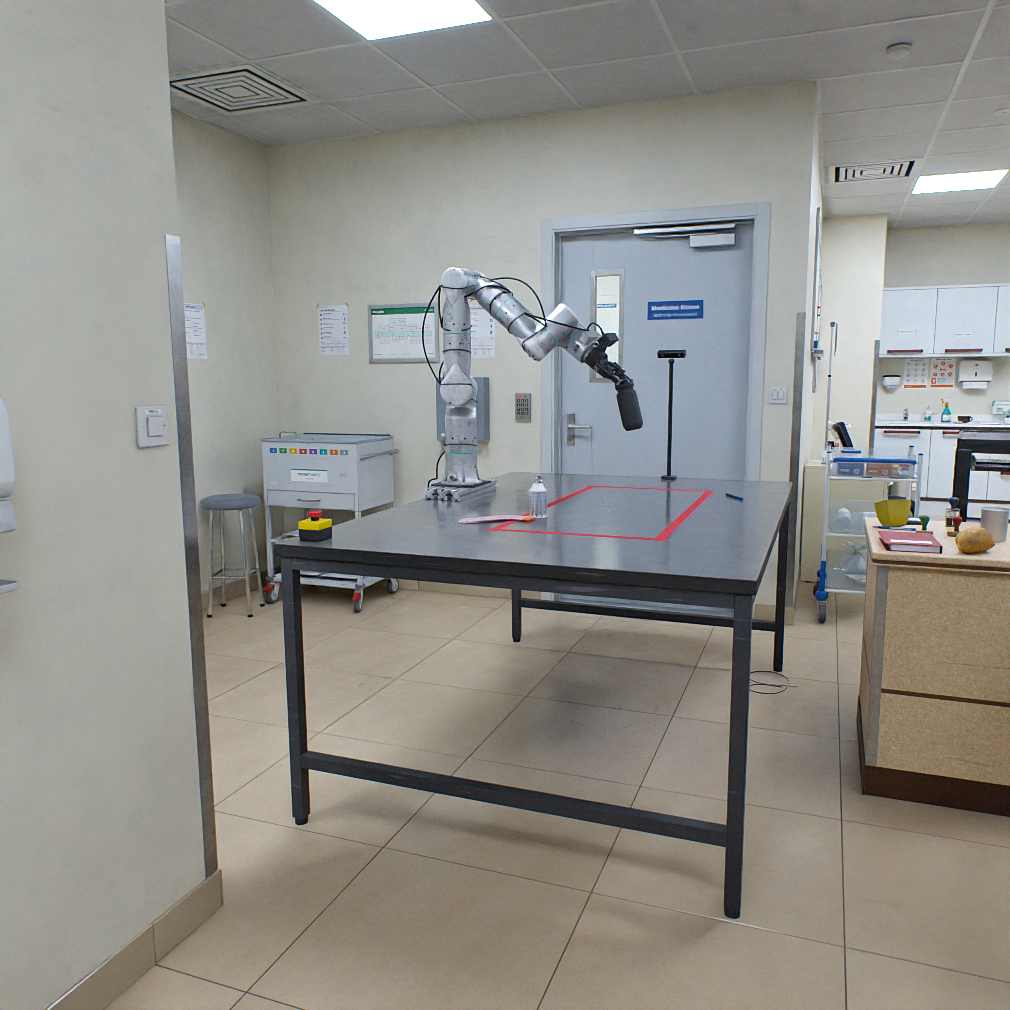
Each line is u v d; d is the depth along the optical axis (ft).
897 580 8.254
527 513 9.364
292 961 6.241
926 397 27.115
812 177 13.892
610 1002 5.813
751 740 9.973
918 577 8.183
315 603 16.159
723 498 10.422
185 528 6.315
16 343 4.940
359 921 6.695
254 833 8.000
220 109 14.479
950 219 25.298
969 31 11.435
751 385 14.224
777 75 13.067
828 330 25.215
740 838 6.585
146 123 5.784
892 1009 5.733
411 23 11.049
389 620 14.997
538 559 7.003
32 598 5.121
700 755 9.587
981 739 8.185
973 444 10.426
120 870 5.881
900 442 25.809
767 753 9.628
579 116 14.639
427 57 12.245
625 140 14.421
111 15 5.467
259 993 5.918
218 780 9.061
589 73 12.932
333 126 15.574
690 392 14.965
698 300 14.686
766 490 11.124
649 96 14.011
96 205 5.426
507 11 10.721
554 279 15.205
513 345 15.648
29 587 5.098
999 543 8.591
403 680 12.020
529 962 6.215
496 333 15.734
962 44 11.884
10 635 4.993
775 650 12.248
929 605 8.183
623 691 11.549
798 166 13.524
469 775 9.140
